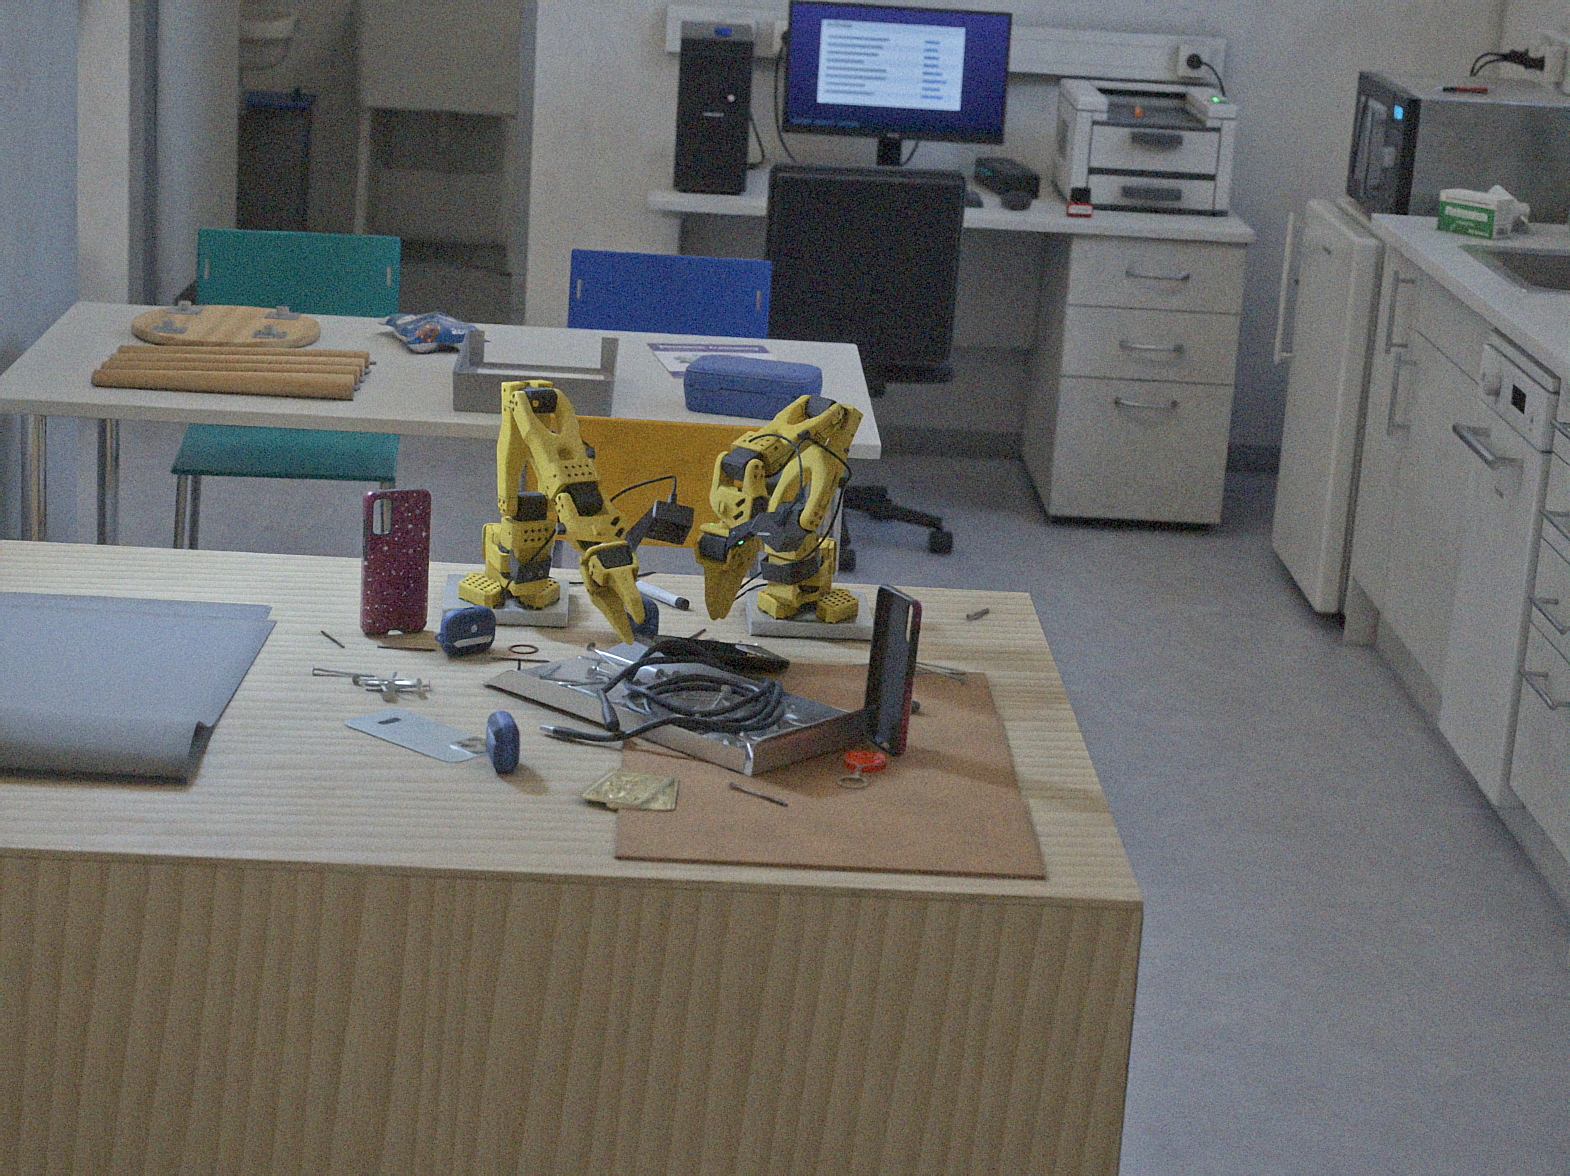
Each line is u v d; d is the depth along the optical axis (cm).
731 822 284.9
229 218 898.1
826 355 560.2
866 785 297.0
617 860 275.0
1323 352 679.3
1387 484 635.3
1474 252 600.2
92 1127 276.3
